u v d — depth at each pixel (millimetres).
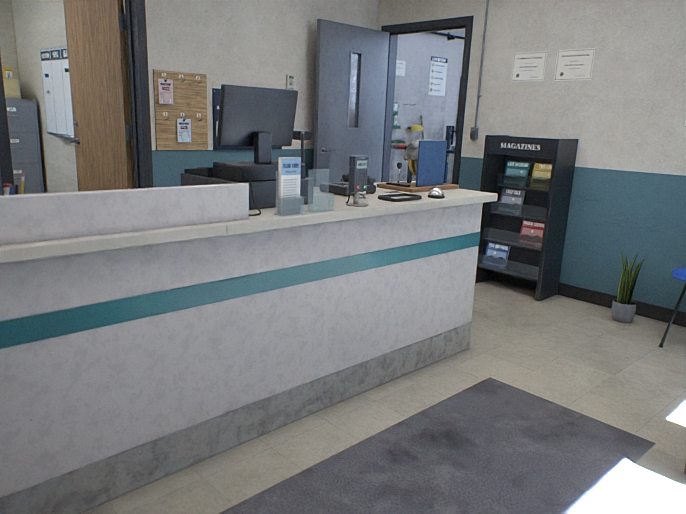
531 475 2203
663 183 3937
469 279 3283
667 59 3828
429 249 2960
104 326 1849
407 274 2880
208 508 1961
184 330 2054
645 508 2066
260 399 2366
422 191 3122
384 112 5585
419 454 2303
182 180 2520
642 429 2597
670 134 3870
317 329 2515
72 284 1755
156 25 4092
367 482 2114
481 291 4578
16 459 1747
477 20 4773
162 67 4178
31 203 1606
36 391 1746
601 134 4183
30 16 6094
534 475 2204
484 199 3100
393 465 2223
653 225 4016
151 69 4126
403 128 8711
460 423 2551
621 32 4005
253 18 4610
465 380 2996
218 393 2213
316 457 2270
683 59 3764
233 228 2028
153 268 1925
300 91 5066
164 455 2096
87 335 1817
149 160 4233
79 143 4756
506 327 3796
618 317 3982
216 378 2192
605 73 4111
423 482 2129
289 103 2467
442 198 2890
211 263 2077
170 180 4386
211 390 2187
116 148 4365
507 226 4647
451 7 4933
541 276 4334
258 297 2255
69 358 1793
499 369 3147
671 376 3164
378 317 2788
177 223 1920
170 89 4209
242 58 4610
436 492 2076
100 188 4633
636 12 3924
